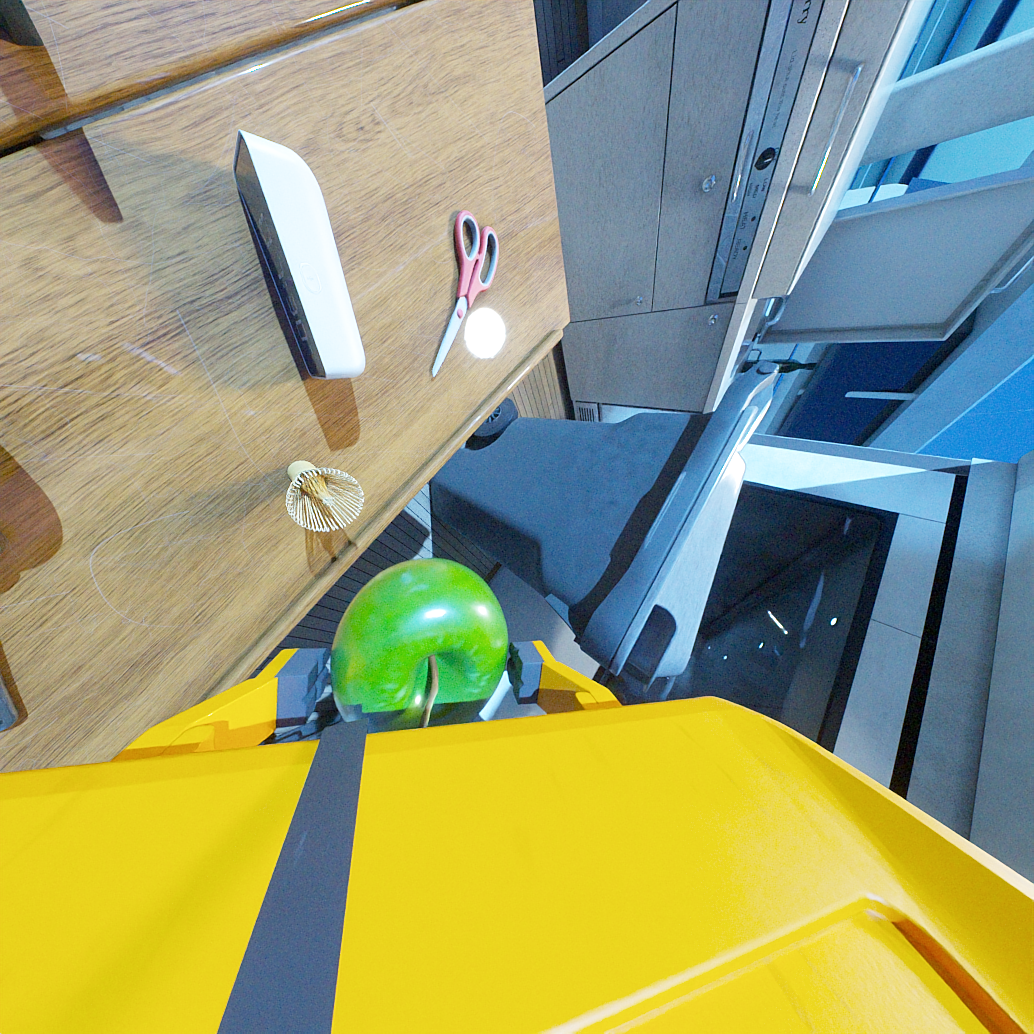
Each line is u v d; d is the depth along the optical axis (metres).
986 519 1.202
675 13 0.610
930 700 0.997
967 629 1.054
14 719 0.214
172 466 0.229
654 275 1.010
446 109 0.268
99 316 0.178
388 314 0.303
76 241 0.163
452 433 0.435
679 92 0.685
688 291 0.983
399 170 0.261
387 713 0.084
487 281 0.366
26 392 0.170
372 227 0.263
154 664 0.271
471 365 0.411
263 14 0.177
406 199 0.274
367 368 0.309
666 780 0.052
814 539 2.110
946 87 0.779
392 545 1.262
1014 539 1.100
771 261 0.803
